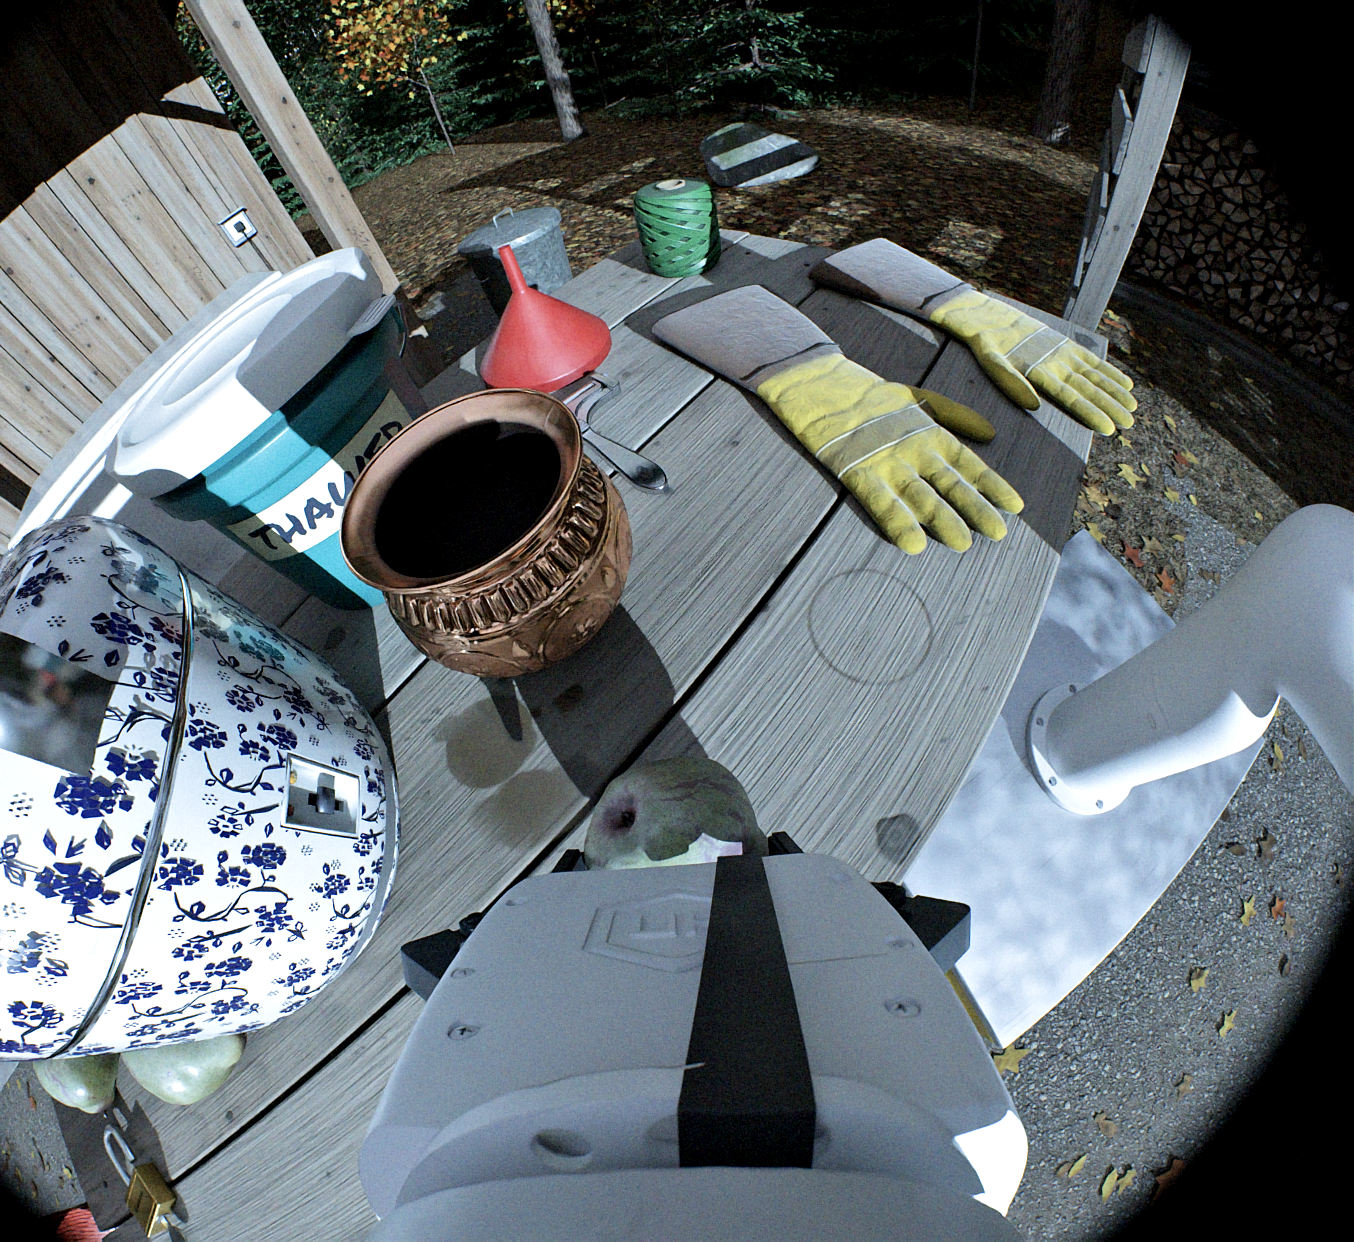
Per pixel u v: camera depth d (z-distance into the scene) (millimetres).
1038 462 262
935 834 328
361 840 202
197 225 1254
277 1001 156
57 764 85
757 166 2490
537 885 122
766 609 270
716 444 343
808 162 2488
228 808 139
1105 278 753
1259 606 116
